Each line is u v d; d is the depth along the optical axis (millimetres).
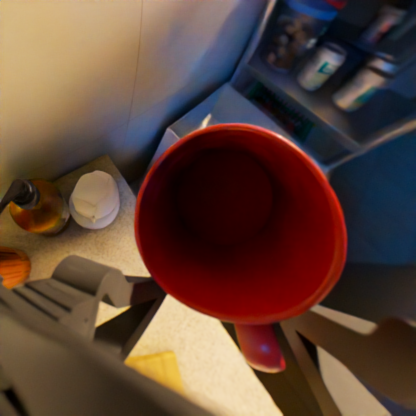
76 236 300
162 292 66
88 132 323
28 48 185
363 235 384
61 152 331
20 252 278
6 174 311
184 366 124
